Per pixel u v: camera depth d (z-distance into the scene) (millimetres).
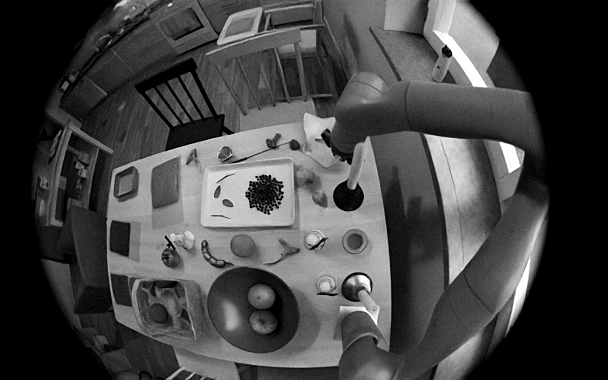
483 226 376
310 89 1633
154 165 800
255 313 519
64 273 1577
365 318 447
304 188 657
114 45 1518
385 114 249
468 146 435
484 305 119
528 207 115
